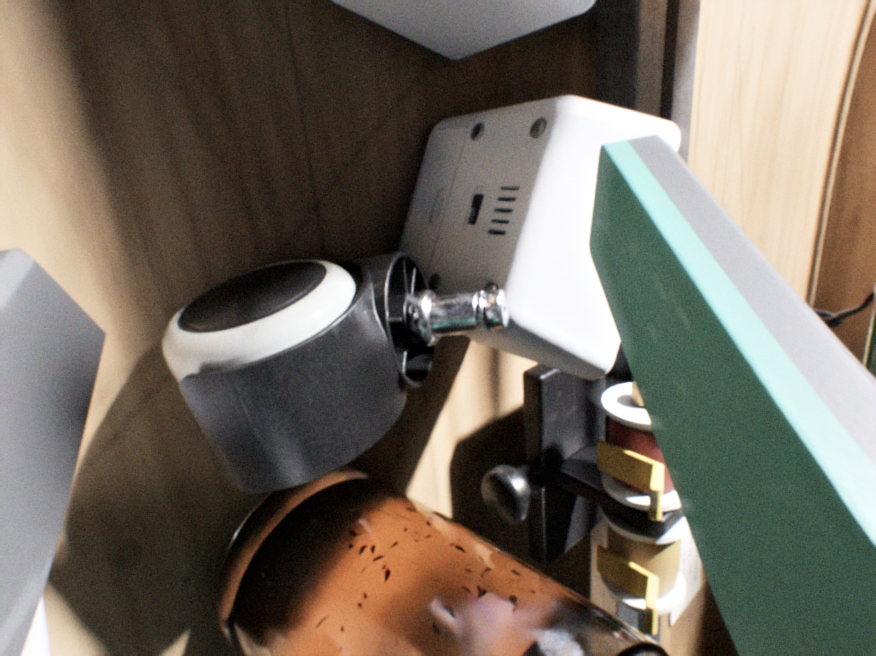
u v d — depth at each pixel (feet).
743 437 0.167
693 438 0.204
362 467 0.695
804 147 1.424
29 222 0.435
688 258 0.189
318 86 0.562
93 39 0.440
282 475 0.439
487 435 0.843
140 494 0.527
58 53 0.428
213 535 0.583
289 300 0.436
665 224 0.203
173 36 0.473
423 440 0.756
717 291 0.176
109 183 0.463
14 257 0.257
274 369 0.401
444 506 0.810
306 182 0.573
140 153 0.473
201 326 0.434
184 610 0.579
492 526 0.894
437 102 0.661
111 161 0.461
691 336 0.190
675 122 0.798
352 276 0.528
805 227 1.548
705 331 0.179
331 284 0.454
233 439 0.425
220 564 0.595
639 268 0.228
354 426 0.448
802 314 0.165
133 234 0.481
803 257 1.587
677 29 0.751
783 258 1.491
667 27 0.736
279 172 0.552
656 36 0.726
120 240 0.475
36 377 0.250
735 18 1.073
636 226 0.224
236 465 0.439
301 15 0.538
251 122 0.526
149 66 0.466
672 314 0.203
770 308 0.168
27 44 0.418
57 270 0.452
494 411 0.843
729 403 0.172
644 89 0.733
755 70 1.170
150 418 0.519
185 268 0.513
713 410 0.183
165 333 0.456
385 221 0.645
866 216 1.579
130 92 0.460
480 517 0.870
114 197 0.467
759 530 0.168
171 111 0.482
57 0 0.424
